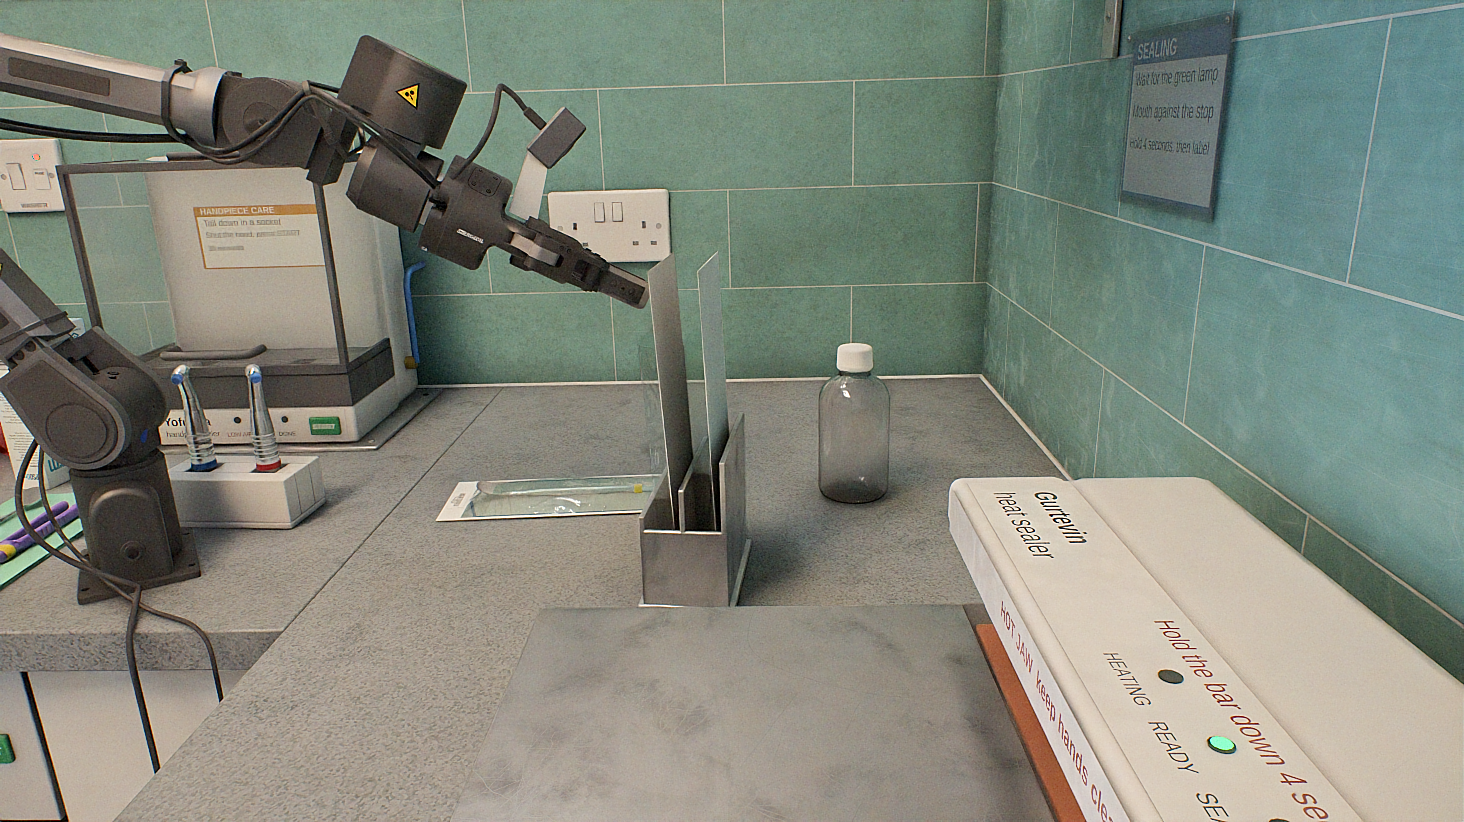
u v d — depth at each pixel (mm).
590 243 1165
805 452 958
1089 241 808
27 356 687
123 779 716
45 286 1214
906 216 1151
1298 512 502
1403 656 353
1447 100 389
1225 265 575
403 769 506
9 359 696
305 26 1110
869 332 1195
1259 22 532
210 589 710
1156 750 305
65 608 689
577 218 1156
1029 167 980
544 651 518
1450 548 392
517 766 427
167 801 487
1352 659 352
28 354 686
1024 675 388
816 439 995
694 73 1111
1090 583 413
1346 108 456
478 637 633
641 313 1198
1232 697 331
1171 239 649
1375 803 281
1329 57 468
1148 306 689
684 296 1190
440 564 739
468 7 1098
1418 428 410
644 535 644
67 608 689
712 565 644
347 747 525
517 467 941
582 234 1162
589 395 1178
